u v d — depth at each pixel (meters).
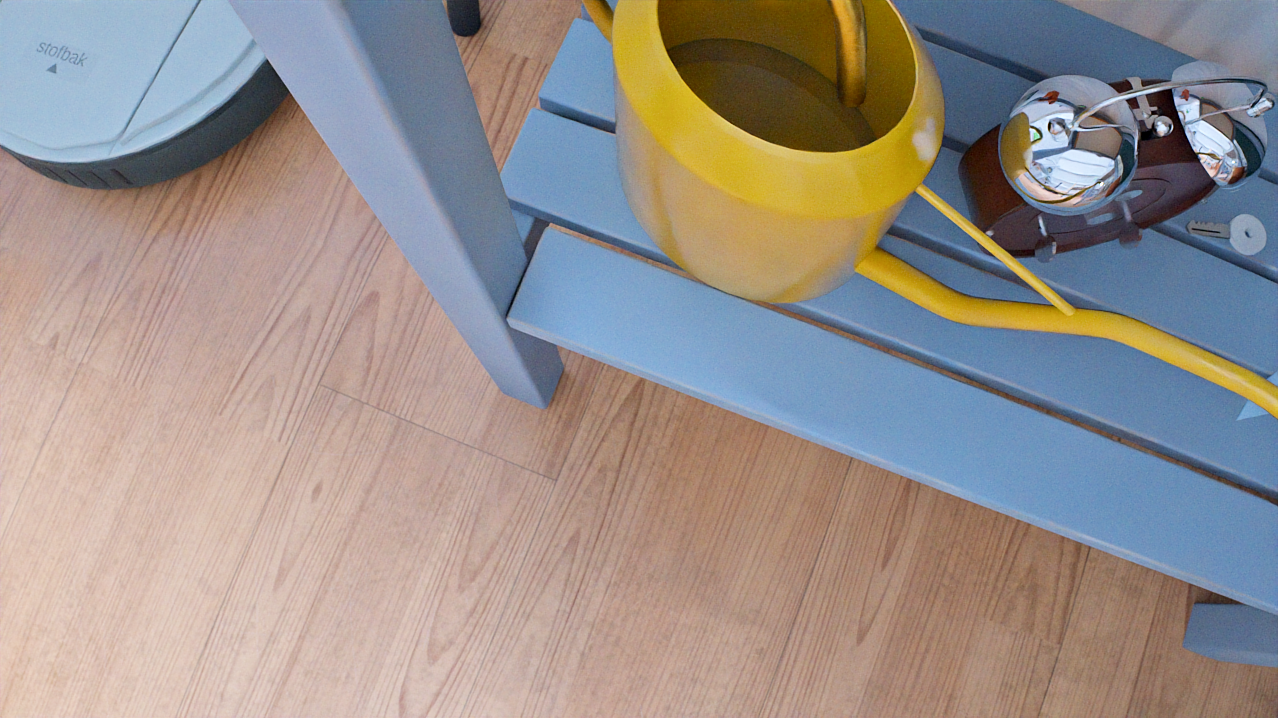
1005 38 0.490
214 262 0.724
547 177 0.471
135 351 0.707
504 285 0.435
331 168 0.742
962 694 0.646
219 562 0.669
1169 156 0.350
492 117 0.752
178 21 0.678
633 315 0.454
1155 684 0.645
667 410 0.696
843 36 0.303
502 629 0.659
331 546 0.672
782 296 0.441
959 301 0.394
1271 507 0.430
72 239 0.730
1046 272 0.459
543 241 0.463
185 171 0.714
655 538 0.674
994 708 0.643
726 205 0.356
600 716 0.644
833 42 0.419
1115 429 0.444
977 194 0.403
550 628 0.659
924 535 0.673
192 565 0.668
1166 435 0.439
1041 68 0.486
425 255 0.379
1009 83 0.484
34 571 0.666
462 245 0.351
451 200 0.319
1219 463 0.435
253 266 0.723
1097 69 0.486
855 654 0.654
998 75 0.485
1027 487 0.433
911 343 0.450
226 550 0.671
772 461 0.687
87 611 0.659
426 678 0.650
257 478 0.684
